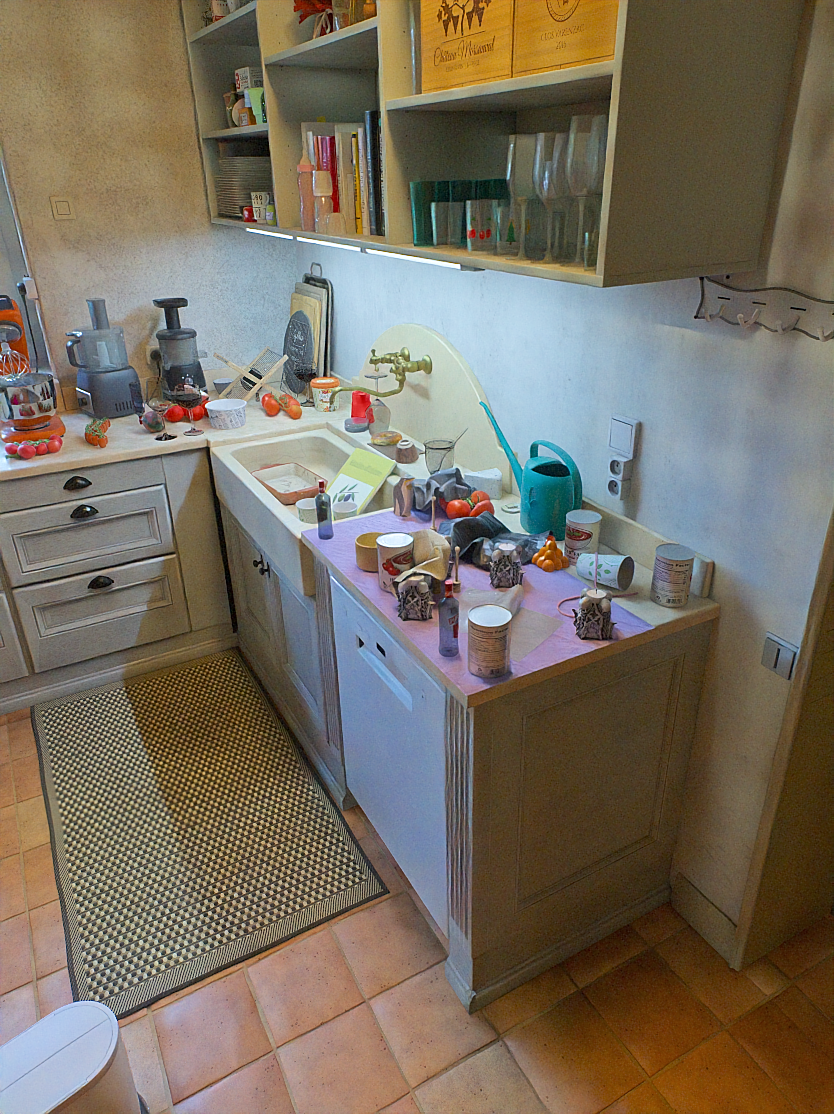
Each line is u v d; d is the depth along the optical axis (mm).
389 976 1887
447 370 2390
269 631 2708
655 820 1904
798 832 1755
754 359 1458
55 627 2810
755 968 1893
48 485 2611
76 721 2780
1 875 2189
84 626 2853
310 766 2541
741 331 1469
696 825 1908
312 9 2193
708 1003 1818
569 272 1316
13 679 2800
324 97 2374
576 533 1797
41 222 2868
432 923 2014
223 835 2287
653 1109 1622
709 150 1255
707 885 1926
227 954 1944
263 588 2703
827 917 2019
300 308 3232
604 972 1889
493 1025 1782
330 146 2197
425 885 1903
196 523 2919
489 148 1880
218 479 2736
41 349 3279
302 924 2014
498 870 1660
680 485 1692
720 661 1710
